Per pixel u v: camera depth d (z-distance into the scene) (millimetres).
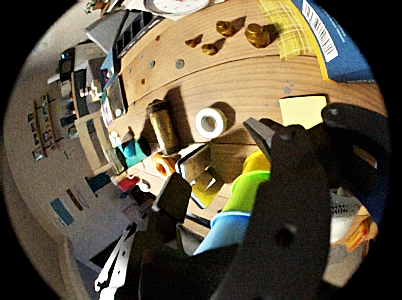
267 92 144
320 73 74
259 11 64
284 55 95
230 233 82
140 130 394
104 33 299
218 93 190
